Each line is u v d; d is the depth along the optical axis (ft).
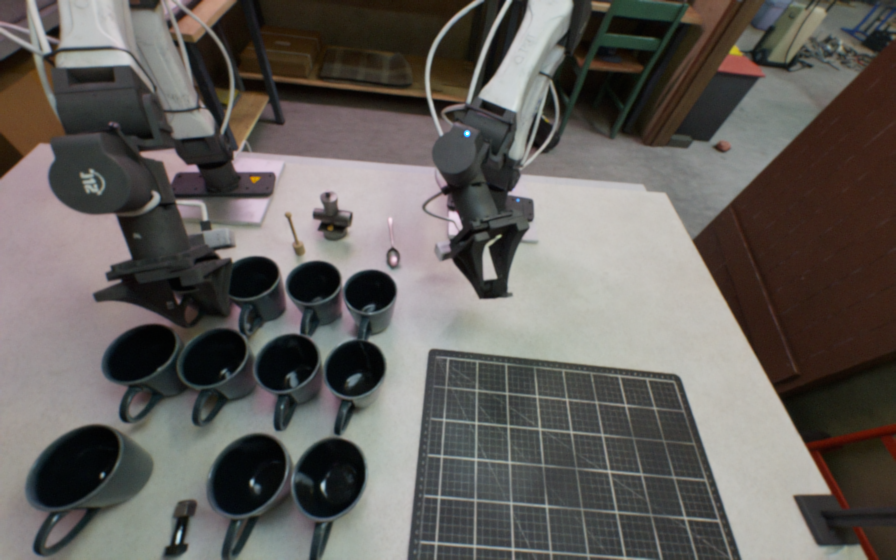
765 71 11.922
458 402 1.863
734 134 9.160
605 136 8.430
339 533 1.498
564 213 2.829
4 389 1.678
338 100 8.104
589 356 2.110
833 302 3.818
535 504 1.630
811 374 3.867
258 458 1.556
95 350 1.827
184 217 2.340
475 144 1.531
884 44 14.074
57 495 1.315
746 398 2.060
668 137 8.209
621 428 1.875
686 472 1.781
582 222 2.790
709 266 5.860
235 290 1.916
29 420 1.616
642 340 2.215
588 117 8.868
